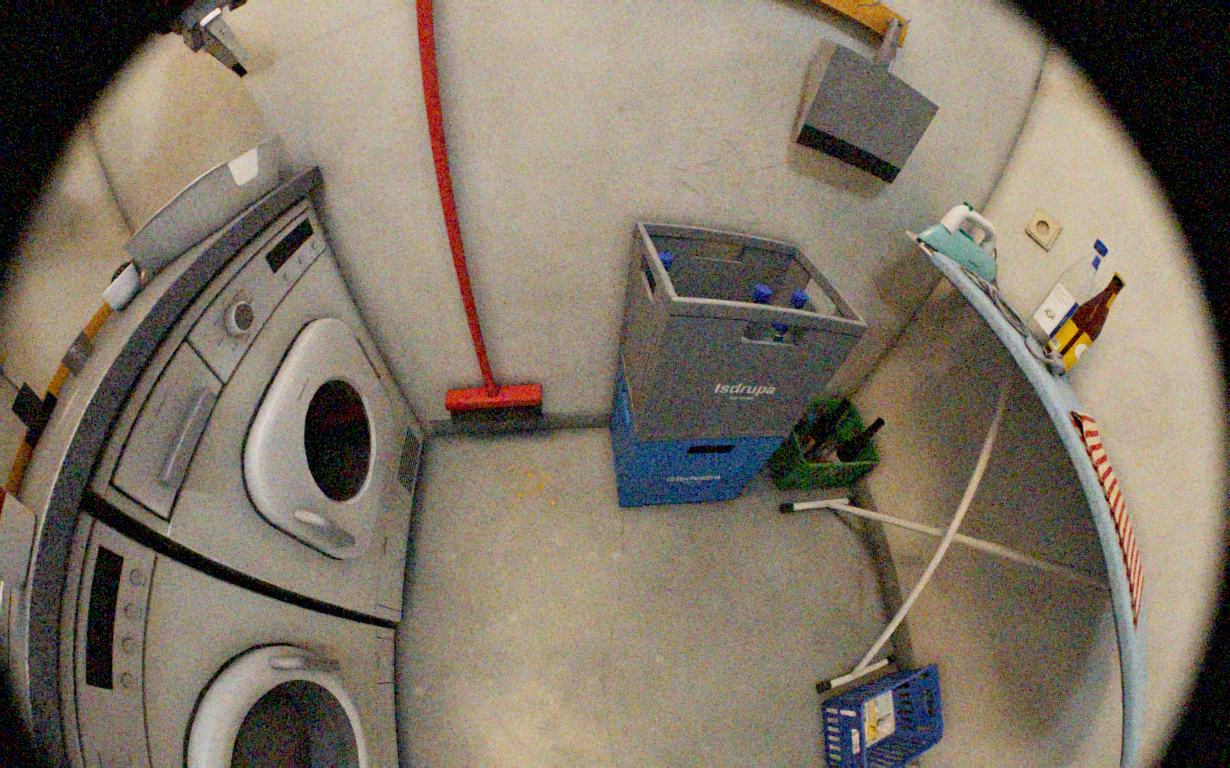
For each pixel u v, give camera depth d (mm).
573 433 1159
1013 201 266
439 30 196
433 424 1071
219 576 382
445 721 726
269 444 372
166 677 154
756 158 437
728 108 356
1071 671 209
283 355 431
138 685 106
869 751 662
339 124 288
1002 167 238
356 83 233
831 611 910
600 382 988
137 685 105
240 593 329
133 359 129
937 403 713
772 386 599
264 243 313
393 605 800
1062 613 285
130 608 130
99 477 106
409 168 410
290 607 438
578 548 980
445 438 1126
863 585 949
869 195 455
